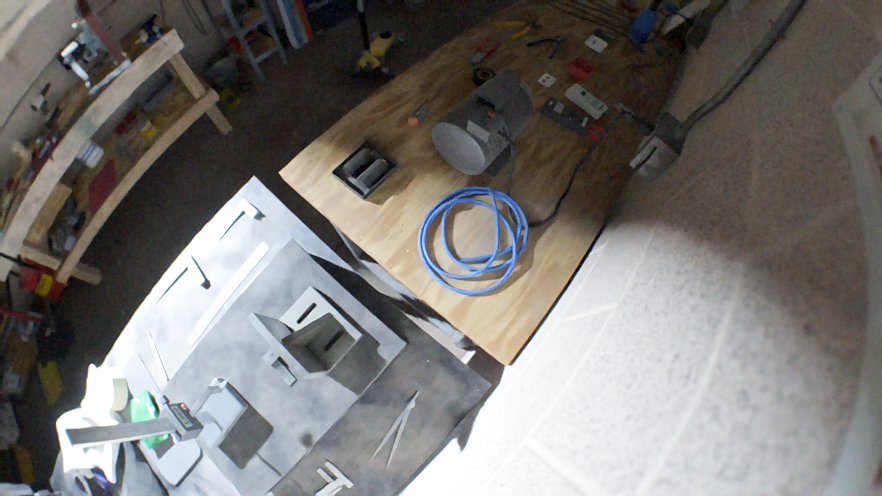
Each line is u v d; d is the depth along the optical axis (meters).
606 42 0.957
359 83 2.027
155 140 1.424
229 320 0.540
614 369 0.260
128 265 1.578
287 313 0.534
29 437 0.984
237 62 2.182
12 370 0.985
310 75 2.071
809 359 0.070
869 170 0.051
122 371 0.556
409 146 0.765
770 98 0.199
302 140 1.861
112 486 0.430
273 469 0.450
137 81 1.087
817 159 0.108
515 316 0.630
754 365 0.107
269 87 2.043
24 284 1.082
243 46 1.717
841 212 0.078
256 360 0.518
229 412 0.458
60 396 1.209
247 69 2.137
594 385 0.273
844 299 0.060
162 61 1.142
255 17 1.652
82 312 1.450
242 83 2.078
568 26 0.982
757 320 0.123
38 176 0.802
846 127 0.073
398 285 1.360
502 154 0.757
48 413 1.132
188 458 0.502
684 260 0.262
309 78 2.060
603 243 0.623
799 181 0.126
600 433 0.205
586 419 0.239
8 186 0.751
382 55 1.959
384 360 0.524
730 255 0.187
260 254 0.670
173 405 0.371
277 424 0.480
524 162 0.753
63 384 1.247
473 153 0.615
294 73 2.087
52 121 0.883
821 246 0.089
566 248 0.679
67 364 1.306
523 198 0.719
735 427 0.094
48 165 0.838
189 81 1.398
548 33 0.954
